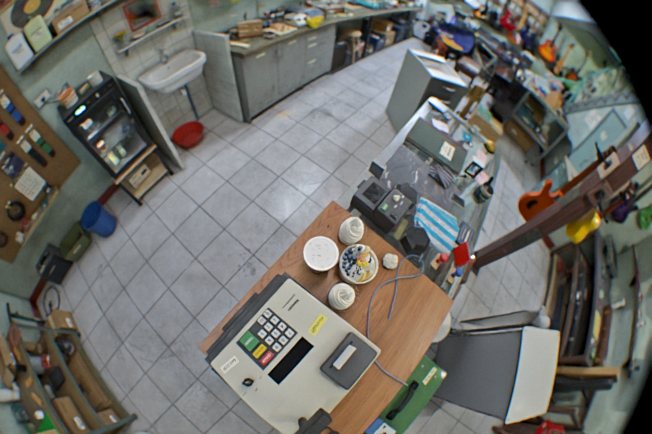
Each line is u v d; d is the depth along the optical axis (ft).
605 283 2.471
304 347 1.735
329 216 2.660
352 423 1.954
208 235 5.780
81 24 2.006
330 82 7.800
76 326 4.925
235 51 4.526
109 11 2.268
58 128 3.394
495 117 6.664
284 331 1.827
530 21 3.562
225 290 5.353
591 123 2.728
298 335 1.792
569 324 3.234
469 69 6.820
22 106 2.110
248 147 6.656
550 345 2.059
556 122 5.875
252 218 5.913
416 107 5.371
